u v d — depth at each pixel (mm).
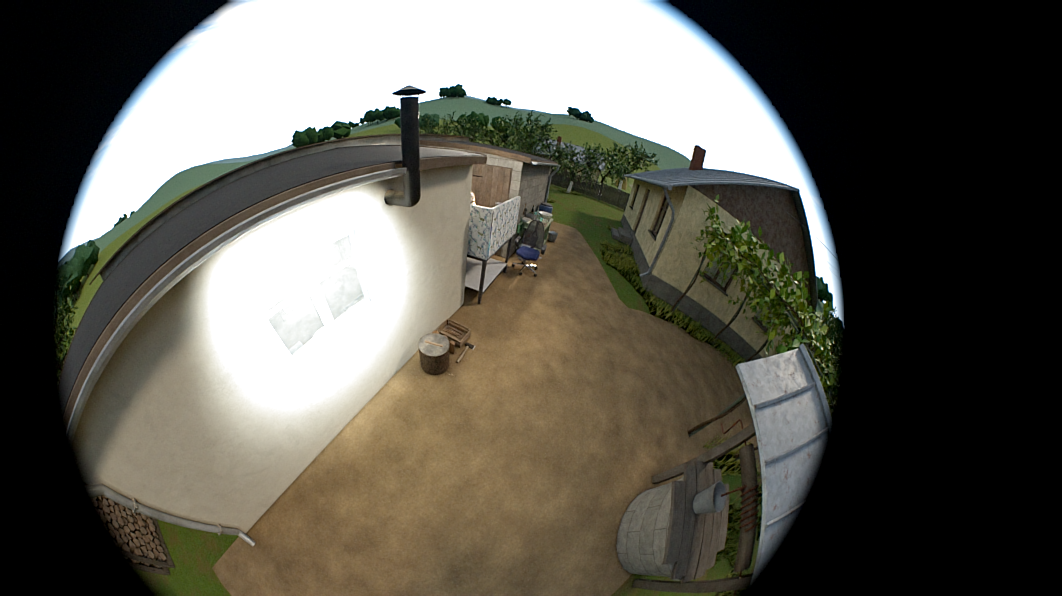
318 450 1950
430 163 1433
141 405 351
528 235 4259
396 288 2099
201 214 731
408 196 1361
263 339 1109
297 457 1687
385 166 1139
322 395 1771
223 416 926
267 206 702
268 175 1296
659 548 655
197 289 633
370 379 2341
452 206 2245
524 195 4113
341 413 2104
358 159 1317
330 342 1700
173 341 556
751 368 519
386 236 1685
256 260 894
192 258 440
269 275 1047
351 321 1845
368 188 1307
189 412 681
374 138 3446
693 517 644
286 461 1561
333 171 975
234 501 1005
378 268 1778
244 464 1119
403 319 2428
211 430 839
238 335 940
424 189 1767
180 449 591
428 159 1389
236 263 793
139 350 354
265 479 1345
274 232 918
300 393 1532
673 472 1316
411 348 2857
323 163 1317
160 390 488
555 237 5687
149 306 313
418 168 1240
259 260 910
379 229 1588
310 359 1572
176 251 410
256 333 1050
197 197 1404
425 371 2774
